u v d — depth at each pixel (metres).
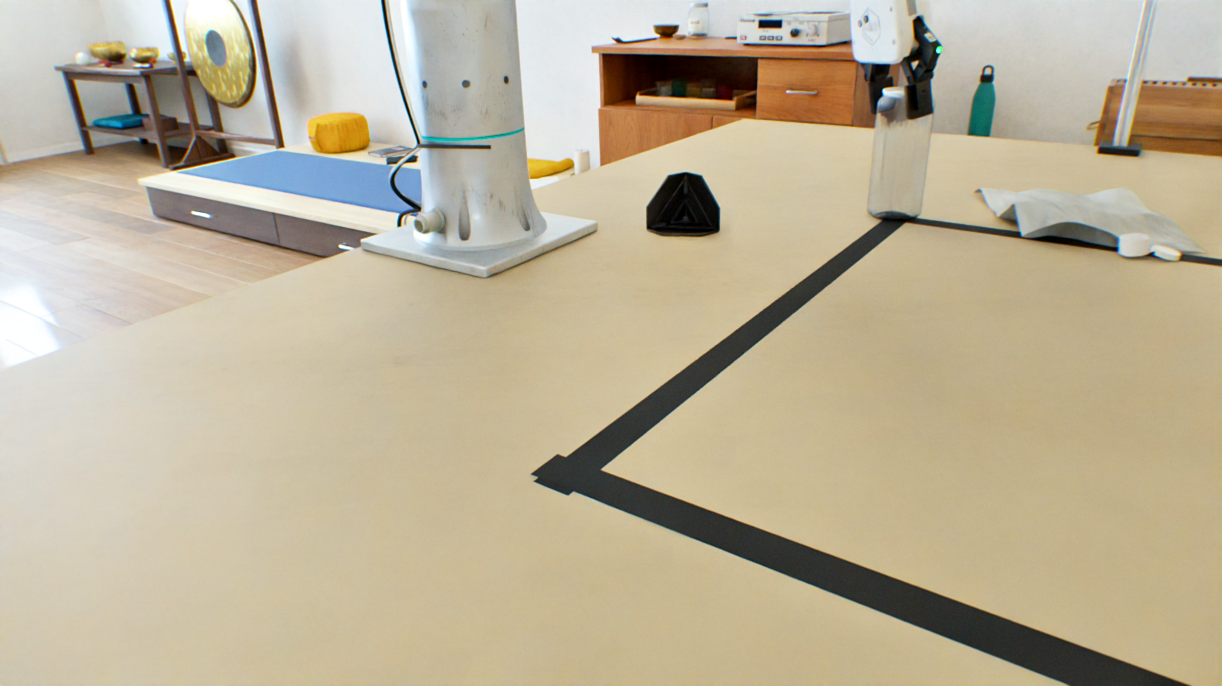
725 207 1.075
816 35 2.619
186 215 3.853
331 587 0.418
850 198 1.098
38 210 4.272
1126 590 0.396
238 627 0.393
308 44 4.692
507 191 0.902
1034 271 0.815
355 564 0.434
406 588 0.416
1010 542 0.433
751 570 0.420
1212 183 1.118
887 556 0.426
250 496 0.496
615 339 0.694
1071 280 0.789
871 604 0.394
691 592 0.406
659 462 0.517
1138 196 1.066
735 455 0.521
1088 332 0.676
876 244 0.910
